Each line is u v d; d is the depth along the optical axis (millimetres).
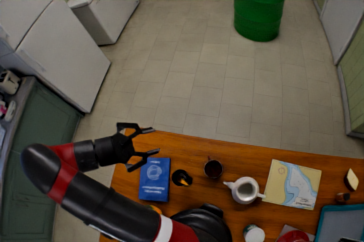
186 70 2077
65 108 1805
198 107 1891
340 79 1654
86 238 1581
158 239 321
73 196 283
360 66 1208
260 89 1839
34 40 1141
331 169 794
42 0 1061
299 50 1924
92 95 2071
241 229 797
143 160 511
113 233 300
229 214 837
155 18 2536
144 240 310
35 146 297
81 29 1657
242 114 1782
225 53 2073
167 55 2209
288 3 2263
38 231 1376
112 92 2164
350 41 1358
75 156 415
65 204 279
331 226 673
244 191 859
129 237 304
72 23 1510
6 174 1080
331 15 1670
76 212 284
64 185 285
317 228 698
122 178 1000
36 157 281
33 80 1296
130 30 2538
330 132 1528
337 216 683
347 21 1298
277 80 1839
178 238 338
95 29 2178
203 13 2400
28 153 280
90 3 1766
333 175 779
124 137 502
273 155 898
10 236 976
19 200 1203
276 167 869
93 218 287
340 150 1438
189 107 1908
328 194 750
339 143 1464
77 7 1793
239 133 1722
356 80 1307
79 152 422
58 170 289
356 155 1365
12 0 766
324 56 1834
